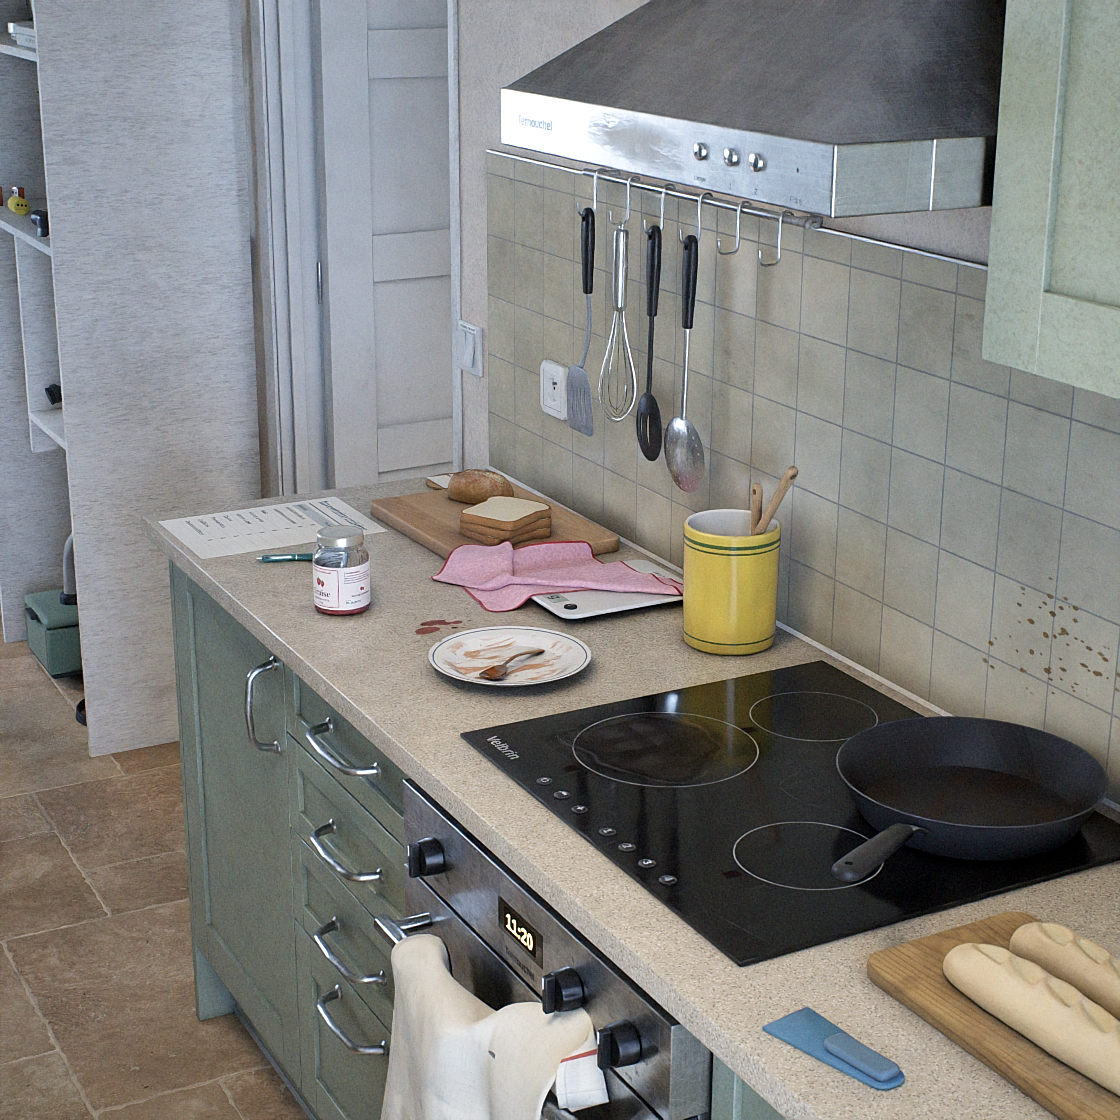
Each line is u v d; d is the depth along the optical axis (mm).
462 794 2124
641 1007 1801
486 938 2100
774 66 1746
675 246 2729
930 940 1789
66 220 4076
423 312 4376
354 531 2662
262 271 4250
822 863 1960
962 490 2251
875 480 2396
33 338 4486
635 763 2186
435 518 3015
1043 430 2115
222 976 3212
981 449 2211
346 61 4110
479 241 3300
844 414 2433
